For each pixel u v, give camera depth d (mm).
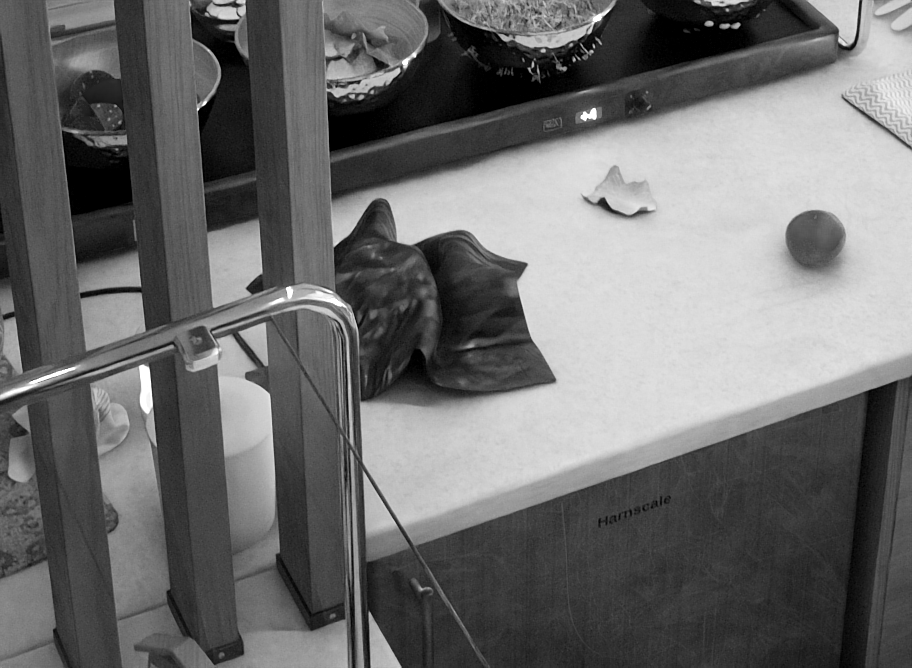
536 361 2354
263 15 1742
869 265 2553
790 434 2447
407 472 2209
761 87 2877
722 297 2486
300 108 1753
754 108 2832
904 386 2486
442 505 2173
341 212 2586
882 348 2422
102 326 2381
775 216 2627
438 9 2916
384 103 2630
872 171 2722
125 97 1755
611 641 2454
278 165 1795
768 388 2353
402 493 2183
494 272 2397
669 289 2493
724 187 2674
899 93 2862
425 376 2339
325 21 2711
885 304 2491
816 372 2380
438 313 2320
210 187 2512
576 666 2443
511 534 2294
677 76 2785
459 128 2648
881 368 2411
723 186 2676
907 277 2537
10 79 1612
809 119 2817
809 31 2890
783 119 2813
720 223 2609
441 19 2894
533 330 2416
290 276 1835
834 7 3070
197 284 1780
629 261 2534
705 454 2390
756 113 2822
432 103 2717
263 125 1810
